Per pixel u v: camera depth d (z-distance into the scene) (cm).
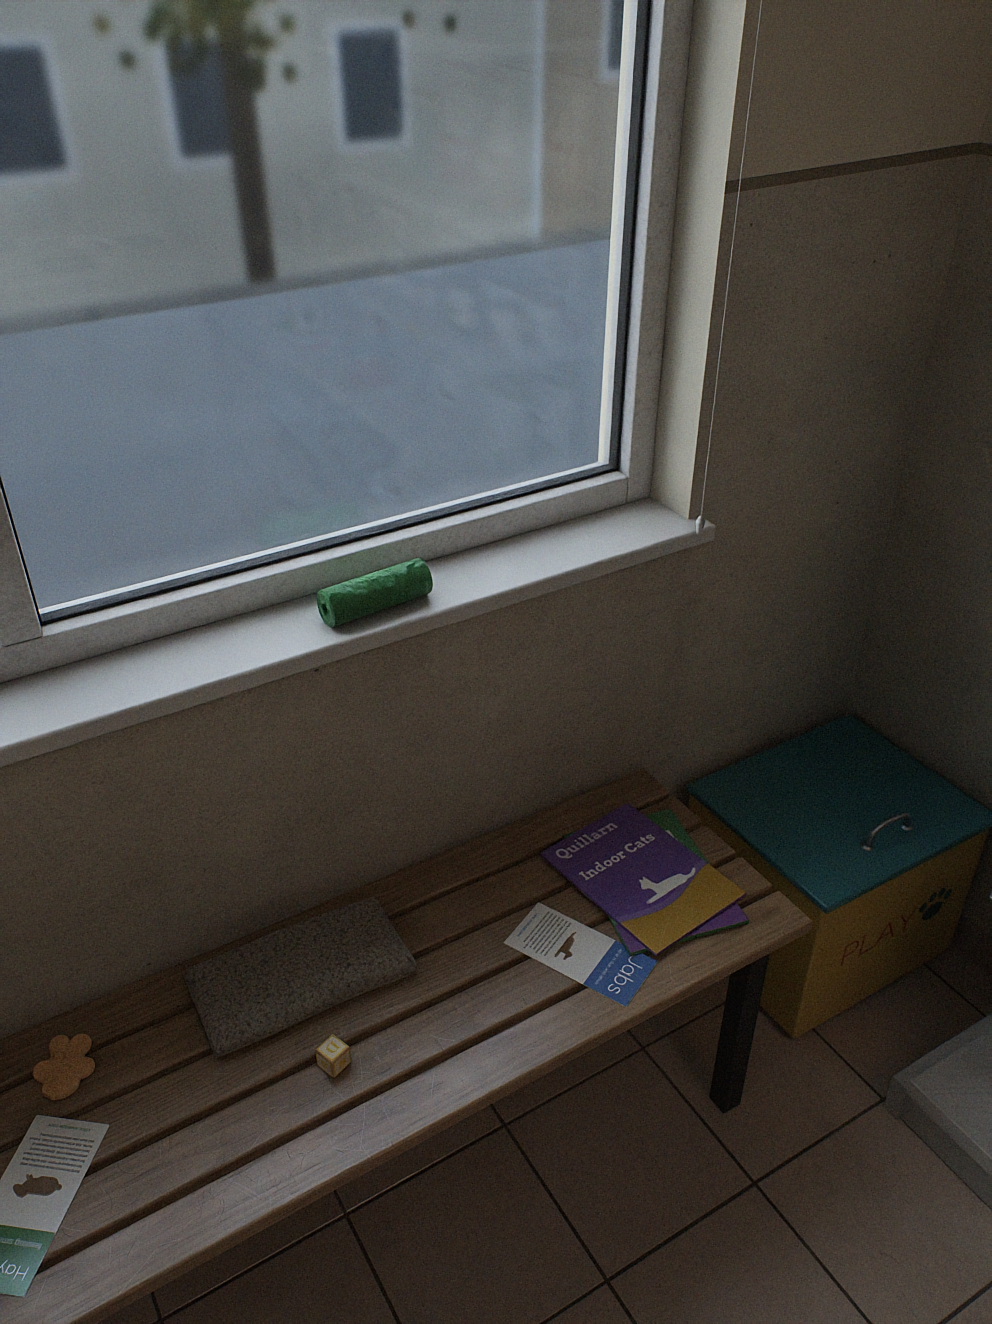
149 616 146.6
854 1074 199.9
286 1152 139.3
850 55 149.9
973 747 205.7
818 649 215.2
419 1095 145.8
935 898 205.4
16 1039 153.4
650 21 145.6
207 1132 141.6
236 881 165.0
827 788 206.9
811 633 211.3
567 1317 166.1
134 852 152.4
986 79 165.0
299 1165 137.9
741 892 173.6
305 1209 179.6
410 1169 185.0
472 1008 157.1
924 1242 175.4
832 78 150.2
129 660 144.8
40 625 139.7
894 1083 189.8
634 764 202.4
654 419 176.3
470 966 163.3
